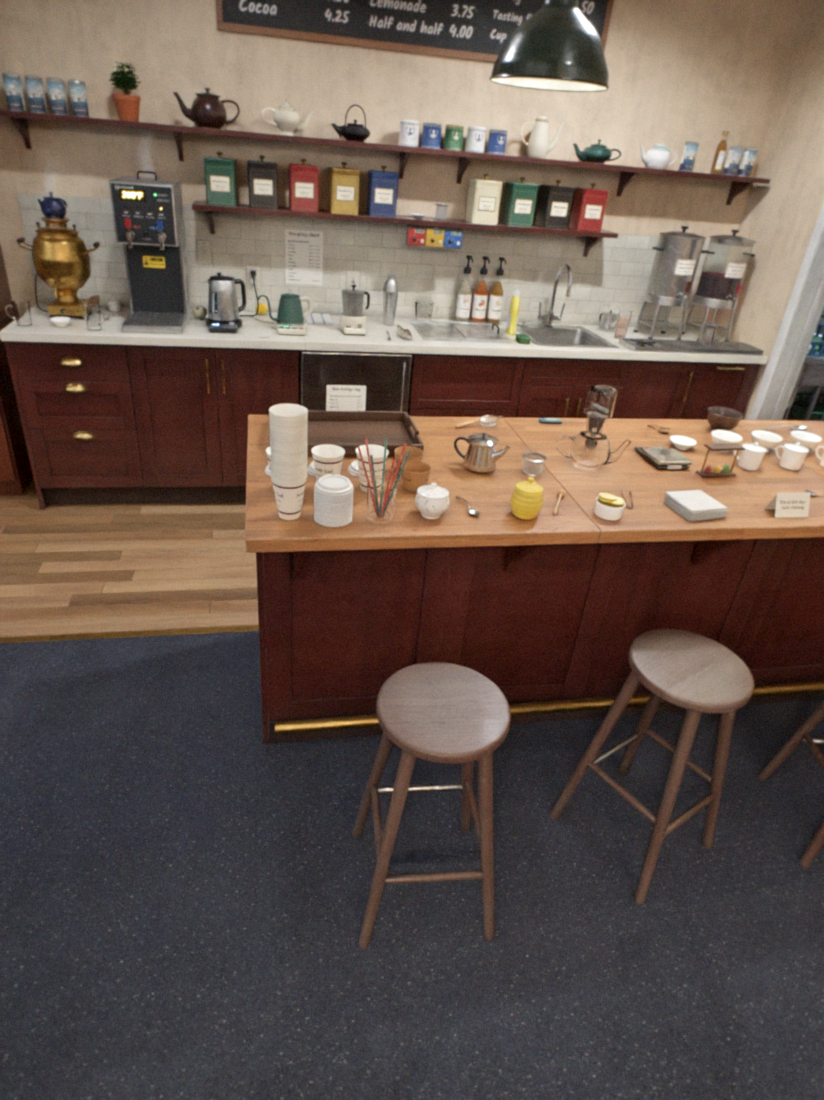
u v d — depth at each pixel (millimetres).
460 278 3907
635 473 2176
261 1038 1547
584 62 1626
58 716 2332
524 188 3562
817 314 3670
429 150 3371
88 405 3325
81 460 3456
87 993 1599
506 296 4007
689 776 2318
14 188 3318
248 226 3576
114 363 3241
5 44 3043
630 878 1968
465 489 1974
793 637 2522
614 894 1921
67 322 3211
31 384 3222
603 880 1956
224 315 3367
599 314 4165
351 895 1858
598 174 3767
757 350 3811
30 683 2456
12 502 3588
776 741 2495
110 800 2059
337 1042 1552
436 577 2079
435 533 1733
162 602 2936
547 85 1877
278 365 3393
